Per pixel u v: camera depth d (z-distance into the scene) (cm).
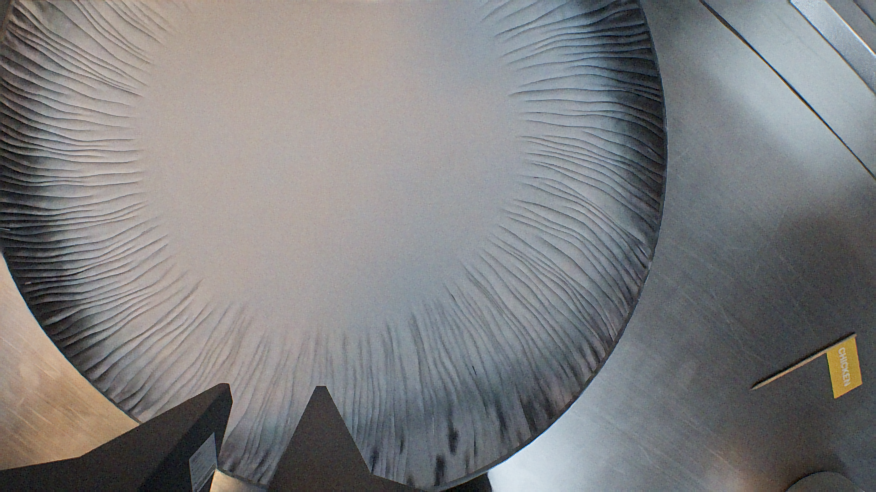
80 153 21.2
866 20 21.2
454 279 23.8
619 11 20.8
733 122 27.7
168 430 10.8
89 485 8.5
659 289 29.2
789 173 28.4
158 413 21.8
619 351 29.7
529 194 23.1
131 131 21.9
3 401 28.6
